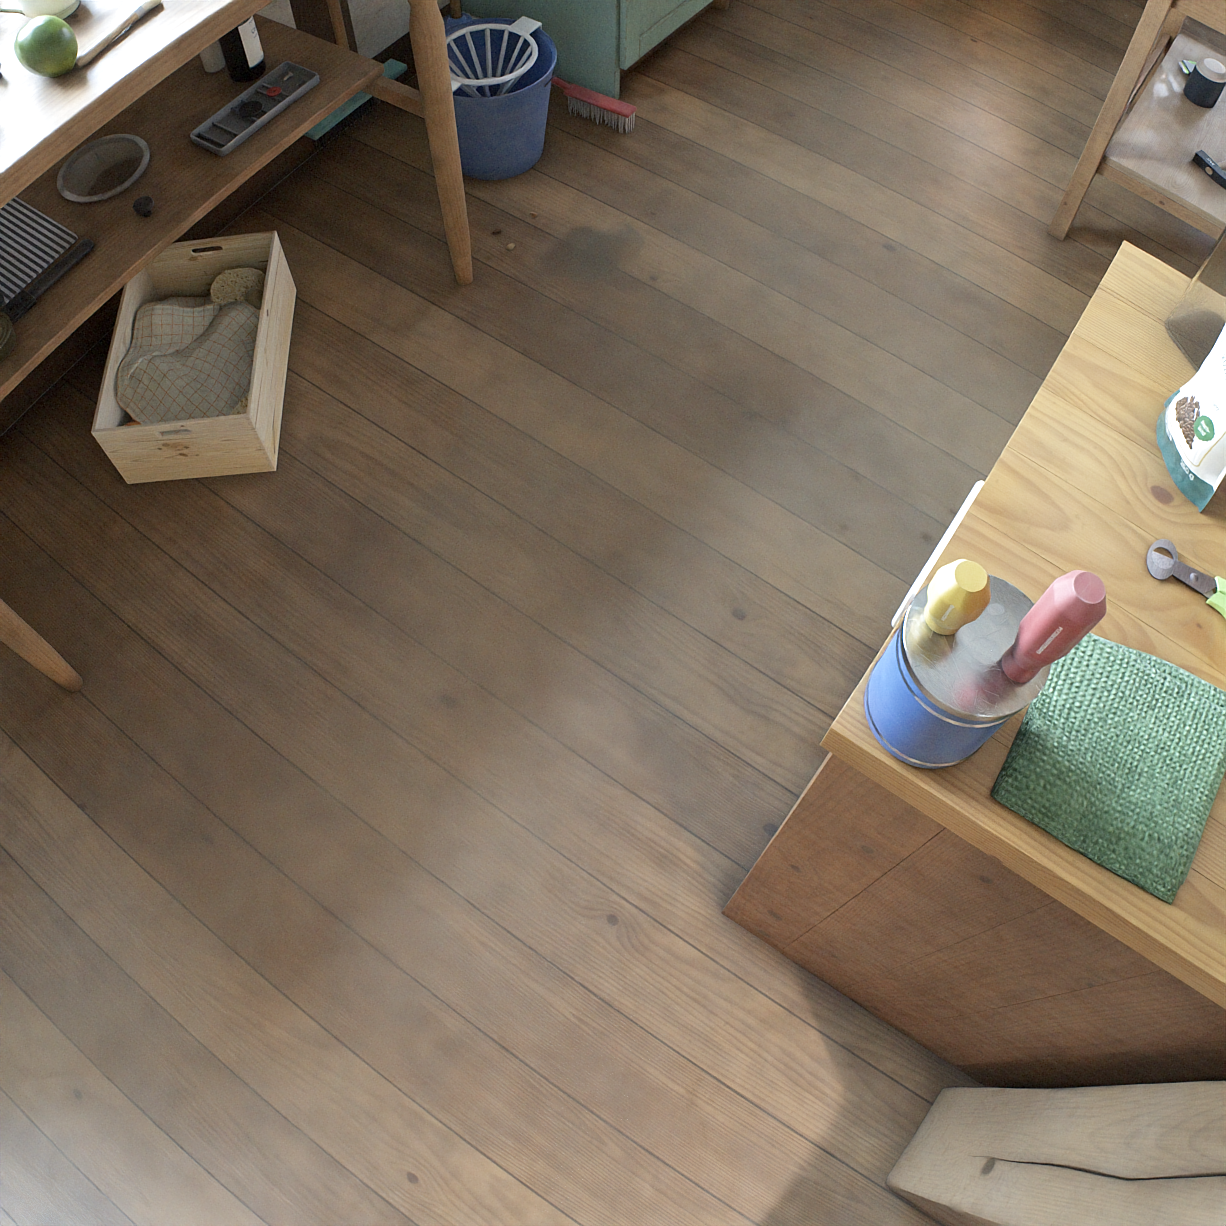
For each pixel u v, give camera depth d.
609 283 2.028
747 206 2.125
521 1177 1.349
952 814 0.682
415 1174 1.348
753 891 1.284
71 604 1.729
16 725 1.632
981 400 1.911
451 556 1.767
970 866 0.787
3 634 1.423
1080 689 0.699
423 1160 1.357
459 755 1.618
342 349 1.961
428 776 1.604
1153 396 0.819
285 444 1.867
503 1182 1.345
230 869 1.536
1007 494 0.776
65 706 1.648
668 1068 1.416
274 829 1.565
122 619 1.717
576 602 1.731
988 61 2.380
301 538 1.783
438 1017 1.446
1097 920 0.665
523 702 1.656
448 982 1.469
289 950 1.485
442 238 2.085
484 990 1.464
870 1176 1.343
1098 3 2.534
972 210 2.135
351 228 2.102
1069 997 0.881
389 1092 1.398
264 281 1.924
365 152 2.207
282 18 1.883
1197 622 0.729
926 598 0.609
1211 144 1.915
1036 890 0.743
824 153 2.203
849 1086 1.400
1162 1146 0.729
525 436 1.871
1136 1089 0.843
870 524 1.794
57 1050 1.406
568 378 1.926
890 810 0.800
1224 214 1.820
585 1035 1.437
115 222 1.507
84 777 1.595
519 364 1.941
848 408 1.900
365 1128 1.375
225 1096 1.388
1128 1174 0.750
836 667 1.681
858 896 1.030
